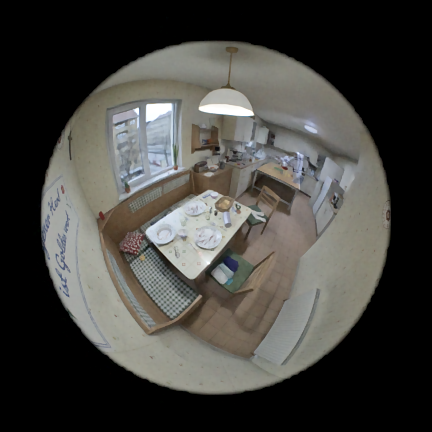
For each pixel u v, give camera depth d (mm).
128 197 1156
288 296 1167
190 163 1814
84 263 228
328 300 374
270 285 1359
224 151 2401
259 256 1748
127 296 457
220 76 533
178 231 1027
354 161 763
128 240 1120
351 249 392
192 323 932
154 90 508
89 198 631
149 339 238
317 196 2761
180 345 381
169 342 342
